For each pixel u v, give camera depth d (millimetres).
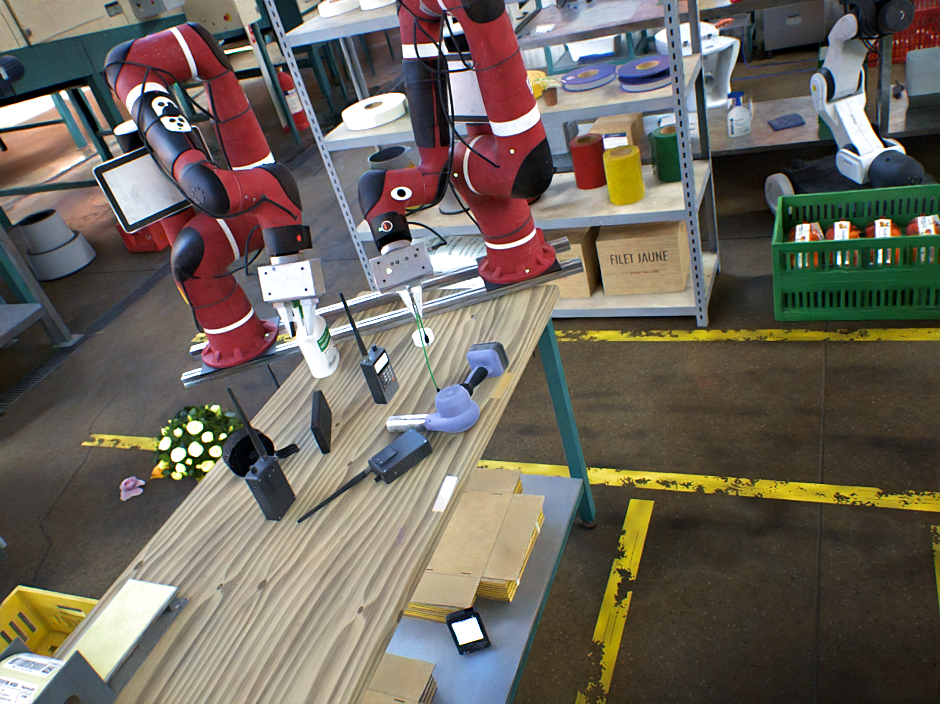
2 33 4947
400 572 1352
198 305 1959
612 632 2140
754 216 3820
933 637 1915
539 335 1902
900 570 2081
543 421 2945
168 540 1577
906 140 4071
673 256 3168
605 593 2247
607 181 3068
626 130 4317
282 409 1867
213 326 2004
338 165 6117
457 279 2163
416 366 1875
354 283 4324
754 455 2540
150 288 5005
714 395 2826
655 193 3082
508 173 1723
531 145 1675
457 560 2095
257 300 4456
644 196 3084
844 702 1840
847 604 2038
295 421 1812
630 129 4304
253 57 11094
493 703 1811
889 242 2746
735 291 3334
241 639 1320
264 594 1390
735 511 2374
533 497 2217
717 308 3265
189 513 1631
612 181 3031
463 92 1838
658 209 2963
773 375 2835
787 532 2265
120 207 1800
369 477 1581
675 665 2017
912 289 3018
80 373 4252
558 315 3398
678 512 2425
